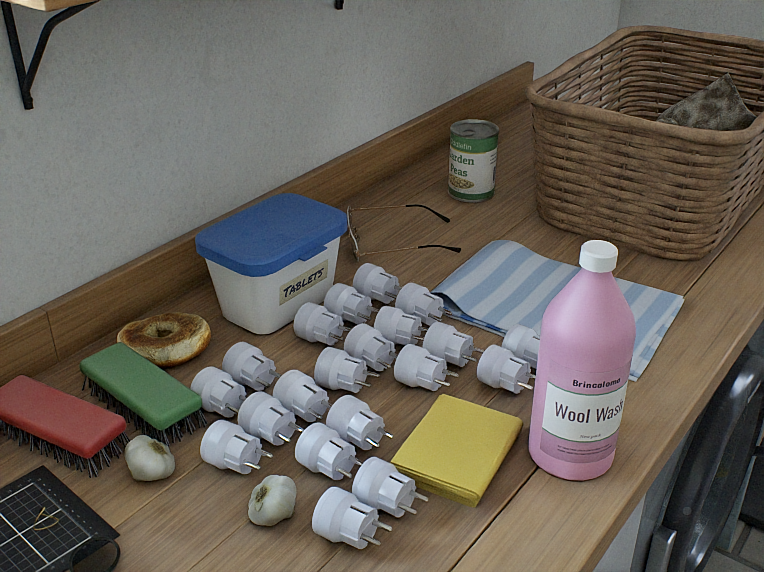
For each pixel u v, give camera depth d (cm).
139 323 104.1
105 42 95.4
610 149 117.6
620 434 90.6
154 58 101.3
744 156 112.8
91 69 95.0
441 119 153.1
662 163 113.9
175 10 101.7
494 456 84.4
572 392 79.2
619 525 83.1
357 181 138.3
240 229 105.5
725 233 125.9
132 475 84.6
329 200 133.9
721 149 109.2
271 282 101.1
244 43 112.1
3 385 96.1
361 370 95.3
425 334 106.1
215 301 112.5
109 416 86.9
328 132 131.8
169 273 111.2
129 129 101.6
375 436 87.8
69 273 101.0
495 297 111.9
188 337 100.0
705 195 113.7
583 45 196.5
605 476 85.4
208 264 104.4
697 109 149.5
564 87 132.3
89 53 94.2
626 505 82.9
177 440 89.9
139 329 102.7
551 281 115.6
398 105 144.6
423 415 93.2
